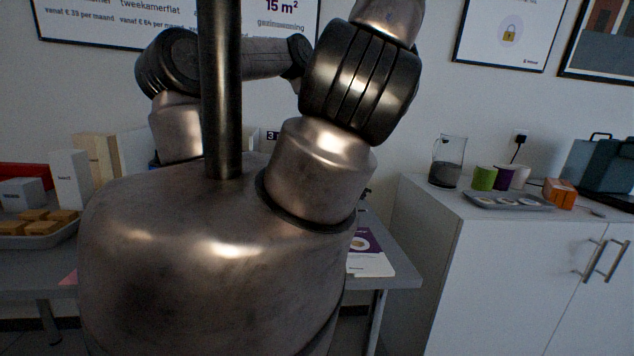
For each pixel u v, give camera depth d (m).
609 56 1.149
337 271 0.357
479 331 0.946
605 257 0.910
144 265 0.236
